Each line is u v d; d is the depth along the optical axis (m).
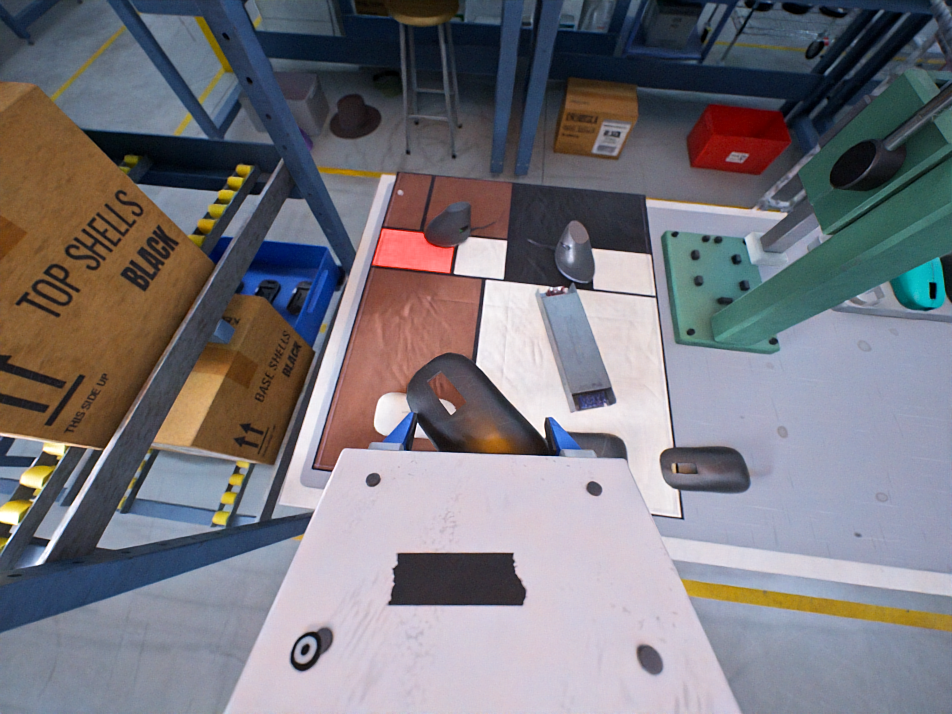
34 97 0.284
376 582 0.100
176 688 0.995
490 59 1.872
